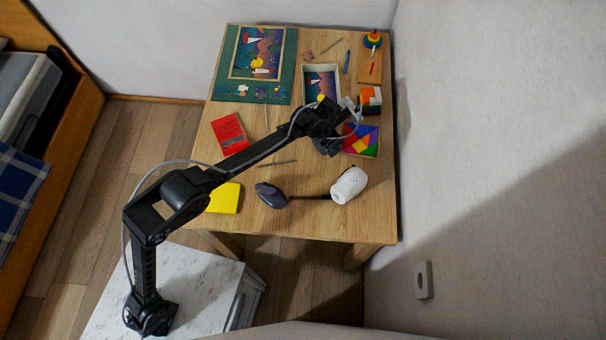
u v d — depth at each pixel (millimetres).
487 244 517
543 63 420
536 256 404
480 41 594
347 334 352
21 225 1496
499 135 508
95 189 1829
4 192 1419
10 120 1503
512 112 478
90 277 1625
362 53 1273
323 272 1640
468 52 639
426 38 910
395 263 1044
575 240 347
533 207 417
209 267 993
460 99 659
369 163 1080
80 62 1824
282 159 1085
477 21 612
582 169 346
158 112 2057
